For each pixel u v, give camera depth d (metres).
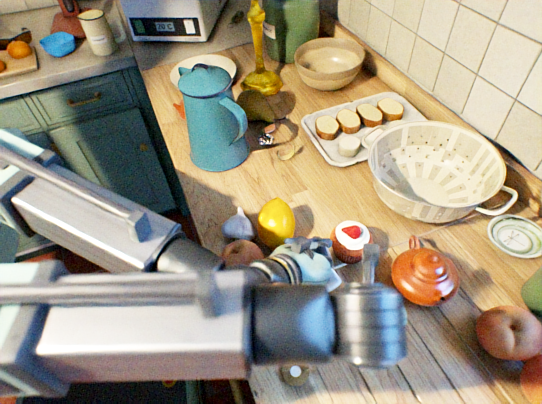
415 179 0.817
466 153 0.774
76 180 0.472
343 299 0.312
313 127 0.972
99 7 1.596
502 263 0.687
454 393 0.561
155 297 0.276
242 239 0.679
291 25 1.089
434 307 0.645
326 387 0.574
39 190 0.459
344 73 0.982
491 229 0.715
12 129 0.734
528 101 0.715
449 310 0.637
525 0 0.668
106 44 1.299
